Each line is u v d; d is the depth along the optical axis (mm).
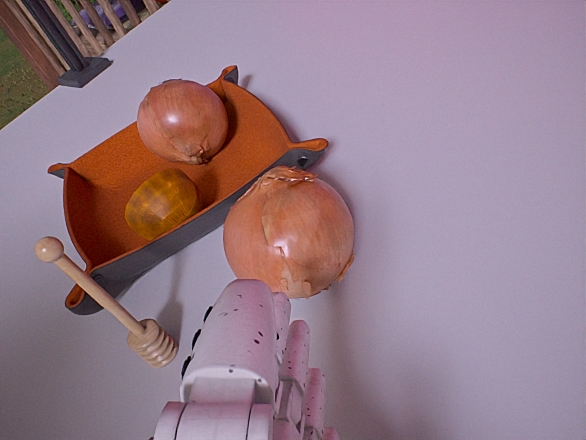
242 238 250
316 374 193
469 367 229
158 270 351
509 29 414
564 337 224
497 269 259
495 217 283
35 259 414
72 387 302
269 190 259
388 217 312
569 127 313
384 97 406
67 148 547
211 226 338
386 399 231
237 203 267
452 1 482
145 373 291
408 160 343
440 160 332
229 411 62
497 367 224
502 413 210
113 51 731
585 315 227
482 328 240
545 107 333
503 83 366
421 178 326
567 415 202
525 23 412
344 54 482
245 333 75
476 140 333
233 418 61
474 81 380
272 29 585
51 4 1828
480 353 232
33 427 291
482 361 229
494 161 314
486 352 231
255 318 79
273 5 640
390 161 348
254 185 272
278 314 168
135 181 440
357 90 428
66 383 306
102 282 321
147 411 272
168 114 373
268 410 62
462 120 353
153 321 282
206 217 323
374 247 298
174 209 325
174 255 357
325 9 574
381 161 352
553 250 256
